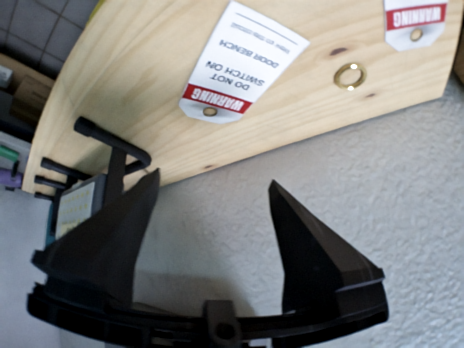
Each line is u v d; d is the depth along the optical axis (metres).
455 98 0.157
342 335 0.069
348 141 0.248
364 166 0.228
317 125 0.250
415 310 0.139
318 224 0.093
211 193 0.361
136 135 0.255
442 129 0.168
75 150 0.273
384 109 0.210
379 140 0.222
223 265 0.306
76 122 0.200
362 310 0.061
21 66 0.640
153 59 0.152
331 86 0.185
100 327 0.062
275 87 0.190
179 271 0.353
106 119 0.217
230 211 0.328
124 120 0.223
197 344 0.061
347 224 0.223
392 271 0.173
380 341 0.149
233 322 0.058
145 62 0.153
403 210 0.185
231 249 0.307
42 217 0.916
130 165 0.323
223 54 0.151
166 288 0.360
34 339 0.603
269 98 0.205
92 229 0.067
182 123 0.239
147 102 0.200
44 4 0.556
